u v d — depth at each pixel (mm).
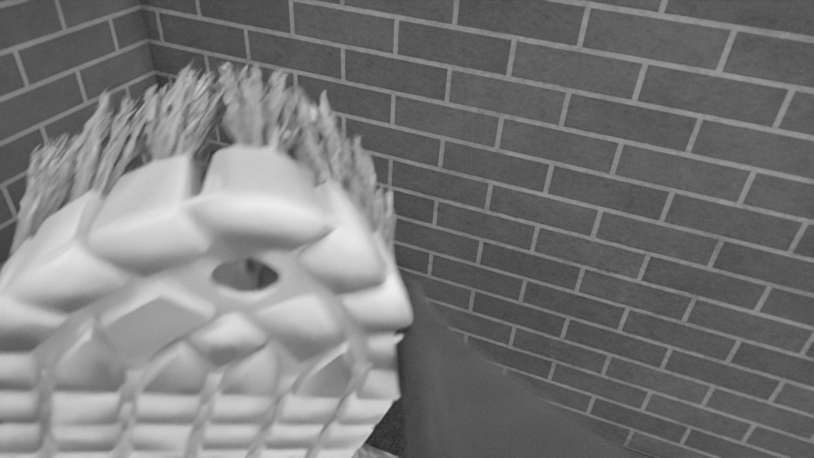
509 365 1333
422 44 989
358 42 1029
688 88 877
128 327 71
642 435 1304
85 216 66
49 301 66
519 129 1010
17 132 979
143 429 92
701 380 1163
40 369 78
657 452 1316
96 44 1081
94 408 84
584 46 898
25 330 69
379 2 976
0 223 993
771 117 858
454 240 1193
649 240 1037
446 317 1321
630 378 1226
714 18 816
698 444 1259
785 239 949
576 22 883
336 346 86
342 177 83
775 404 1131
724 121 885
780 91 836
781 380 1097
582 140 981
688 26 833
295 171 69
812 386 1080
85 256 63
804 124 848
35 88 989
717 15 813
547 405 57
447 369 66
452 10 940
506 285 1209
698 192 958
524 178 1059
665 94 894
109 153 77
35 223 77
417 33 982
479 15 929
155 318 71
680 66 865
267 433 104
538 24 904
